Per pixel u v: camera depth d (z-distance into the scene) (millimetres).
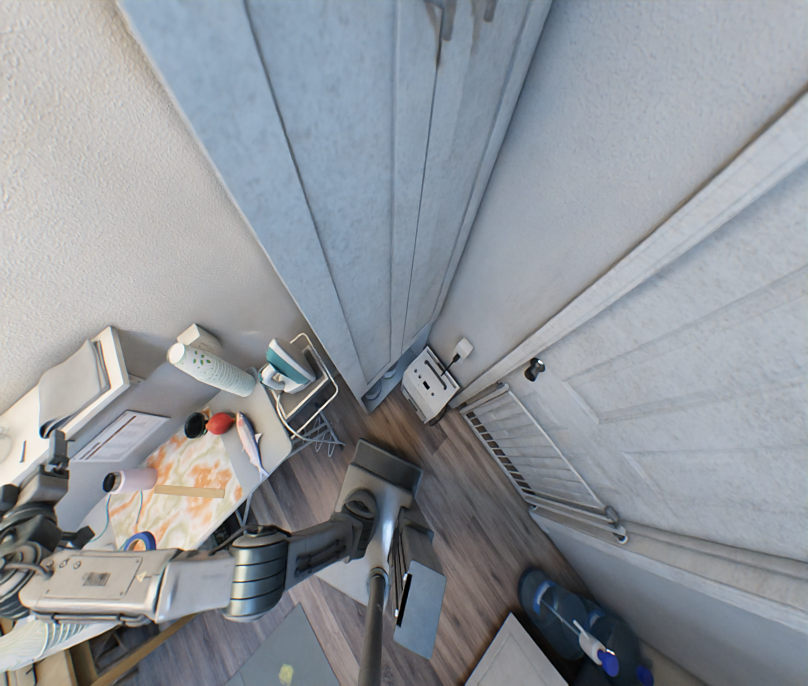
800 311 318
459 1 231
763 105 227
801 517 419
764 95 223
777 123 217
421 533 694
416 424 1741
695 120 279
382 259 466
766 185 247
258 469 801
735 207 279
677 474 641
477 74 330
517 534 1505
